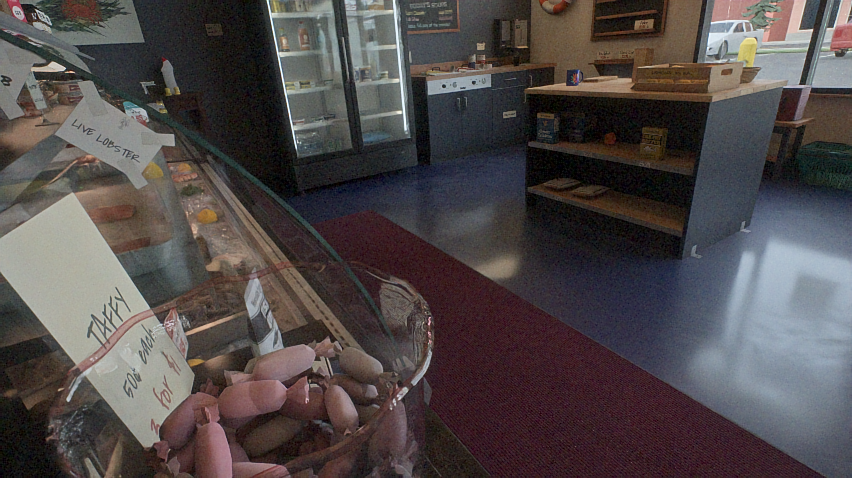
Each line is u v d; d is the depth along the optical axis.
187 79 3.820
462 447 0.679
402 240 2.890
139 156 0.454
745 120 2.278
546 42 5.488
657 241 2.509
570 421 1.417
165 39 3.652
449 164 4.742
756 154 2.469
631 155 2.547
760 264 2.273
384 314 2.081
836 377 1.517
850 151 3.356
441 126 4.665
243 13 3.848
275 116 3.883
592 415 1.433
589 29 4.938
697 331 1.804
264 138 4.309
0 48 0.377
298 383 0.254
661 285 2.153
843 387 1.474
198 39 3.774
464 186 3.943
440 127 4.662
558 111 3.024
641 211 2.644
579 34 5.063
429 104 4.506
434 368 1.701
